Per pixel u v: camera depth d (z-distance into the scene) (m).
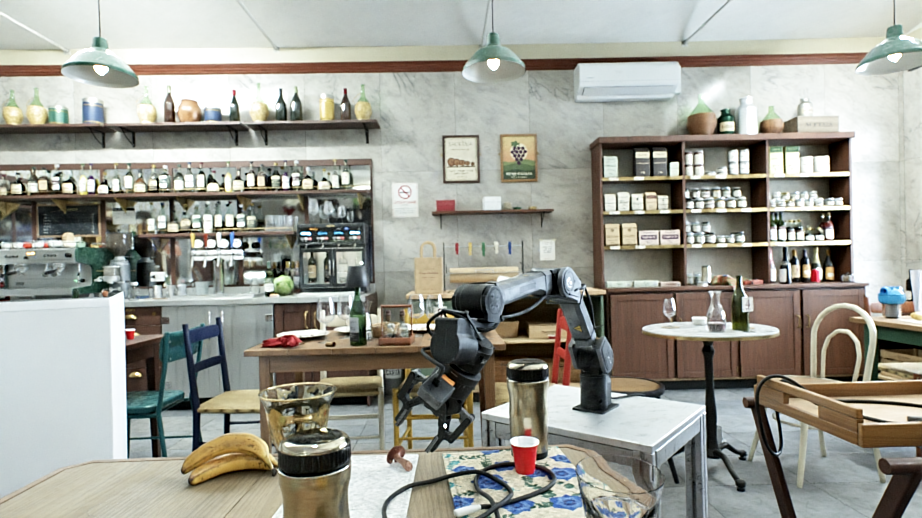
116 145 4.939
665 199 4.857
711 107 5.052
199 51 4.951
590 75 4.804
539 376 0.974
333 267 4.658
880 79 5.084
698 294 4.629
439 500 0.835
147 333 4.334
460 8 4.496
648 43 5.037
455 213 4.848
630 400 1.377
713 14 4.477
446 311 0.880
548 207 5.024
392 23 4.675
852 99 5.080
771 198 5.052
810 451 3.137
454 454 1.025
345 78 4.979
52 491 0.912
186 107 4.736
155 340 3.008
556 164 5.024
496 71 2.991
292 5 4.402
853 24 4.888
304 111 4.974
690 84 5.047
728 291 4.766
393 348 2.462
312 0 4.341
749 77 5.059
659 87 4.847
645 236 4.796
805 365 4.651
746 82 5.058
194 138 4.953
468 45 5.002
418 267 4.415
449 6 4.465
